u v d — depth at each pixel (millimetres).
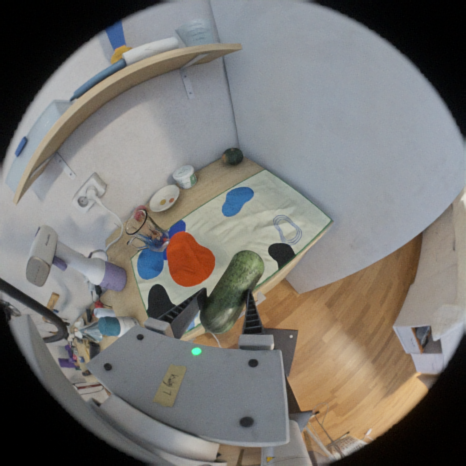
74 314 418
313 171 292
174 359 61
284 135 287
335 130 173
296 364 683
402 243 153
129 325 205
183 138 361
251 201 358
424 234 745
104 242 405
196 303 163
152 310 254
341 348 659
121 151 264
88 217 301
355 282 887
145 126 260
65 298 327
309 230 298
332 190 275
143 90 172
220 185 406
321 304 875
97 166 236
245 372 55
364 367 483
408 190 105
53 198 157
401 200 127
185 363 59
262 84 203
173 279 285
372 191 181
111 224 389
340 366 576
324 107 153
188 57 105
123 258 333
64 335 160
